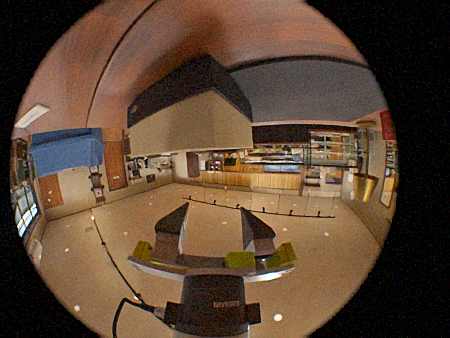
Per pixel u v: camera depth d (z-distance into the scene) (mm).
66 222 1963
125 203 3963
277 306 612
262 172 4148
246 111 136
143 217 3024
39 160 244
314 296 481
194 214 3207
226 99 85
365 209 996
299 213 2454
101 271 1039
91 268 1002
